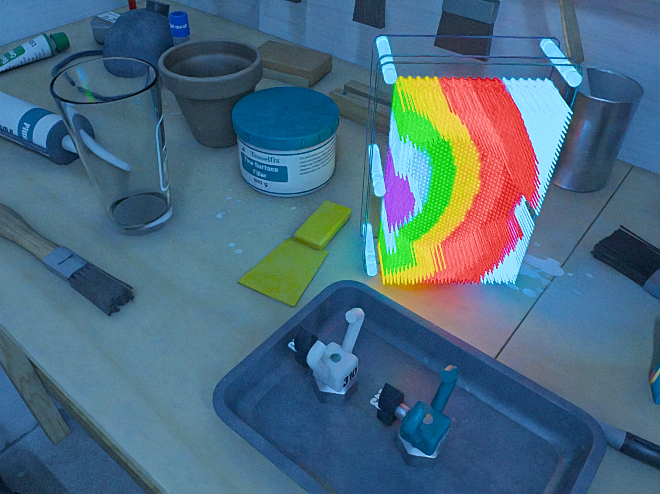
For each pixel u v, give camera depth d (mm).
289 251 524
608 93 597
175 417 396
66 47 848
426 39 744
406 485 358
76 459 1261
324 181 596
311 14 847
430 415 355
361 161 643
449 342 414
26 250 523
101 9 990
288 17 880
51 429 1248
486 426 390
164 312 469
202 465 370
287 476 366
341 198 590
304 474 336
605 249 517
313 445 378
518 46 668
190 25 945
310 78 766
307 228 534
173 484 360
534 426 389
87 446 1286
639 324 467
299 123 556
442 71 754
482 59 630
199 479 363
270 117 564
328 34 847
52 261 491
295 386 413
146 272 504
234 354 438
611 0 577
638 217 575
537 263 520
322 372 371
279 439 381
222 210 572
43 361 429
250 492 357
